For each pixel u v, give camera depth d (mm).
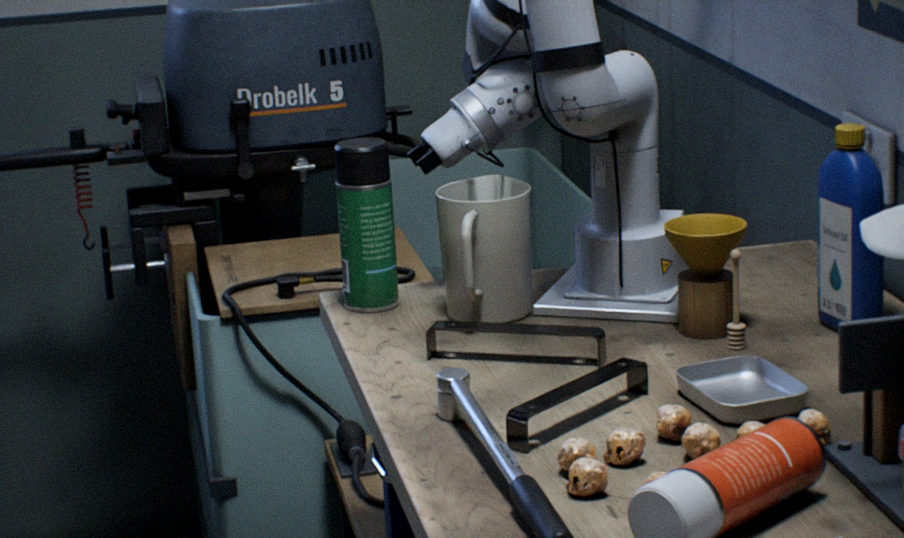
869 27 2308
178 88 3095
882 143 2281
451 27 3820
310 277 2866
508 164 3797
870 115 2334
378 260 2309
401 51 3813
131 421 3899
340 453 2824
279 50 3062
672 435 1867
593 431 1914
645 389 2002
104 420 3887
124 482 3929
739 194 2848
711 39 2903
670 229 2186
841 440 1809
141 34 3707
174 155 3104
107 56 3705
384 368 2128
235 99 3047
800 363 2071
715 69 2898
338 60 3088
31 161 3272
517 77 2302
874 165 2104
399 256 3046
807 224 2582
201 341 2858
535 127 3906
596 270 2274
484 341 2198
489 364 2122
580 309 2257
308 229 3753
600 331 2097
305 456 2920
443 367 2121
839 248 2127
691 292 2156
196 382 3117
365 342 2218
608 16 3466
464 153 2306
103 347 3849
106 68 3710
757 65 2714
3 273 3772
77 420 3877
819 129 2503
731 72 2826
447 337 2219
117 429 3897
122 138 3750
